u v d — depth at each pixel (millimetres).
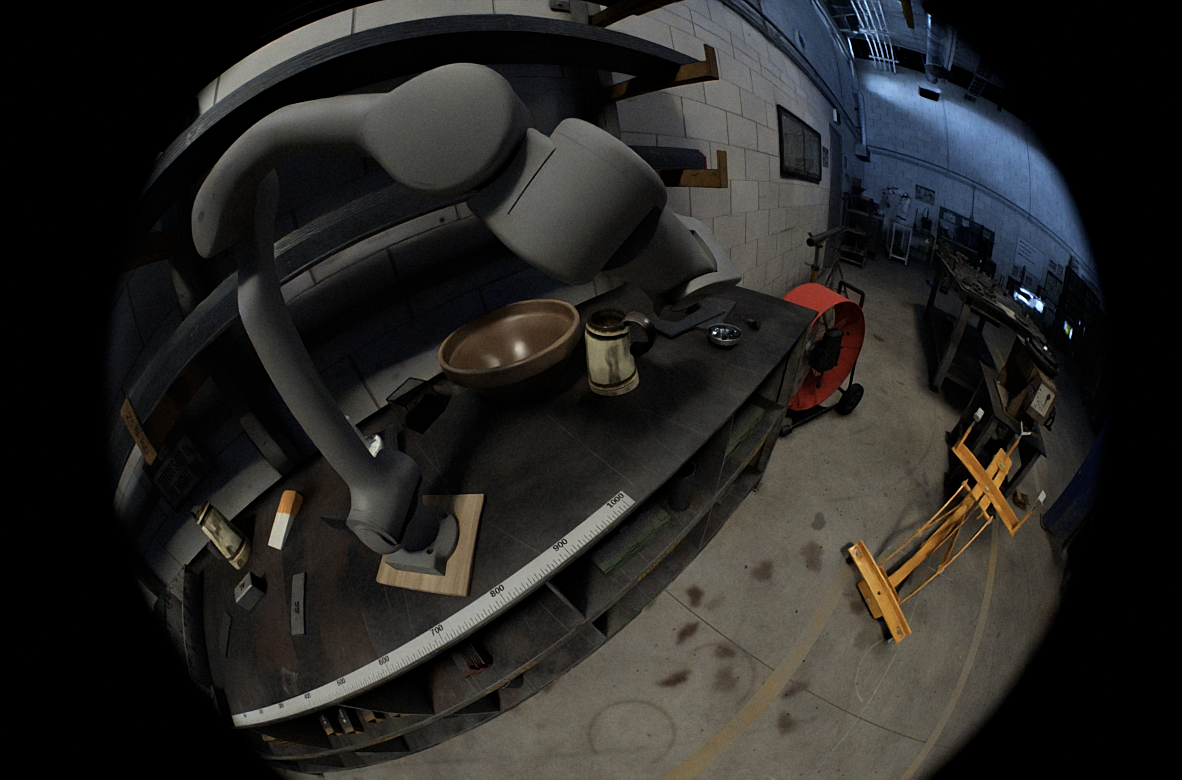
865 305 2669
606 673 787
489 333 672
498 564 343
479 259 745
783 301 828
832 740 353
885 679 454
